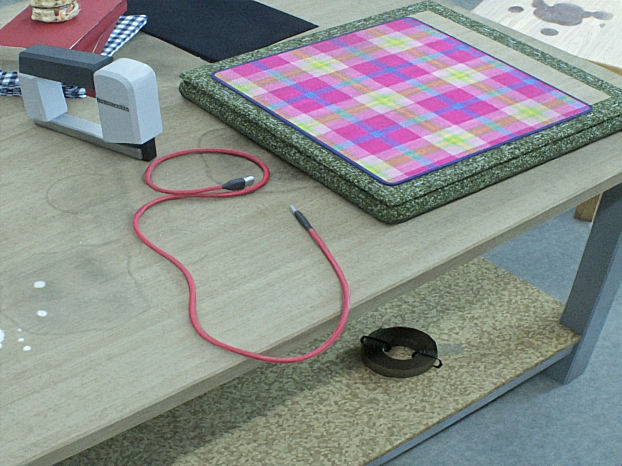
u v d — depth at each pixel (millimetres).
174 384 1008
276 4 1615
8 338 1056
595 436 1709
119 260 1149
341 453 1513
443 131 1259
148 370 1022
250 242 1172
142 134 1248
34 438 953
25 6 1623
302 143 1245
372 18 1490
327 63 1384
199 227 1192
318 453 1513
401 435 1538
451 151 1227
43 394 997
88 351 1042
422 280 1145
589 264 1592
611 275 1586
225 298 1102
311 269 1136
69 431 960
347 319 1103
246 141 1323
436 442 1708
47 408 983
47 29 1404
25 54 1262
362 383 1622
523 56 1407
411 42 1429
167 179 1263
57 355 1037
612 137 1330
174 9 1601
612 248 1536
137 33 1545
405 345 1677
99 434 972
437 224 1194
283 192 1242
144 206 1211
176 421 1563
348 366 1650
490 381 1620
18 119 1368
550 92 1330
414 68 1374
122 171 1276
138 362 1030
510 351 1671
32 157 1300
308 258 1150
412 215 1187
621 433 1712
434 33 1450
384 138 1248
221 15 1584
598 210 1516
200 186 1251
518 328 1711
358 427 1552
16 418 972
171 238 1178
